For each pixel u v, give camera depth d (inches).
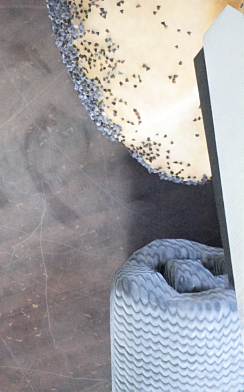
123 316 10.15
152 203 12.02
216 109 2.39
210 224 11.71
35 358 13.75
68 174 12.50
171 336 9.81
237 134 2.14
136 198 12.11
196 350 9.71
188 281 10.19
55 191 12.69
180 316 9.71
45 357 13.66
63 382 13.64
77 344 13.30
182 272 10.32
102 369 13.22
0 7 12.23
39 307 13.43
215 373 9.71
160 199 11.95
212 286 10.14
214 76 2.58
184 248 10.94
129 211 12.22
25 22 12.11
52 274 13.14
